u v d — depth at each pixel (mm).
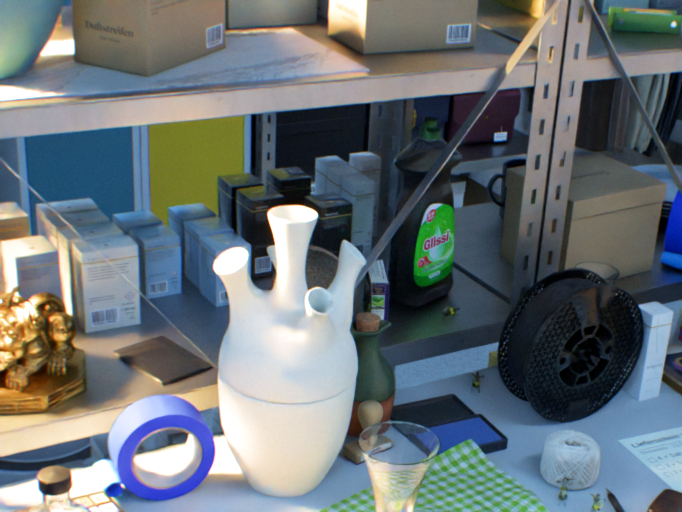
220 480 1538
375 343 1608
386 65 1608
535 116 1730
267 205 1875
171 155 3223
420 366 3782
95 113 1382
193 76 1479
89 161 3107
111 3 1438
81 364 1591
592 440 1598
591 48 1788
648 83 4071
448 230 1877
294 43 1655
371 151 2111
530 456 1650
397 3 1639
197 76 1481
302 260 1420
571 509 1550
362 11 1627
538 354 1652
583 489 1592
